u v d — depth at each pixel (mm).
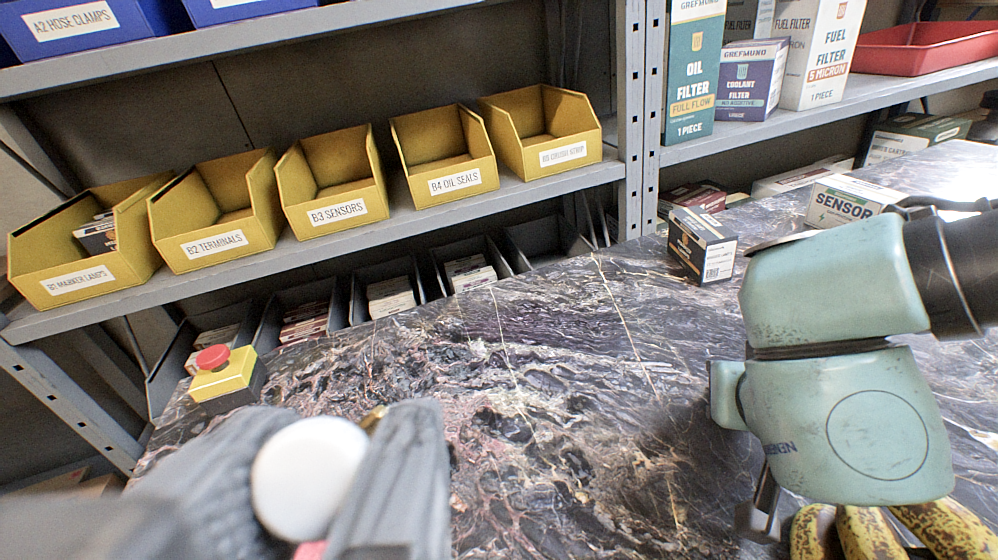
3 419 1126
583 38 1061
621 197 877
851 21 834
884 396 202
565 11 913
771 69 835
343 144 963
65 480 1153
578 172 818
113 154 906
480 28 985
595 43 1075
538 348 574
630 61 719
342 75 954
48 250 733
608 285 669
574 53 1002
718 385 336
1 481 1216
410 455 75
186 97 893
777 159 1434
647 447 425
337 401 552
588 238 1318
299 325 1021
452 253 1183
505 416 487
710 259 601
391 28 935
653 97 763
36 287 668
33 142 825
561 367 537
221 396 555
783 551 330
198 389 539
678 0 721
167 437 547
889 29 1209
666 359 519
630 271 692
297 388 586
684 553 341
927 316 189
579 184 812
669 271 674
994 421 387
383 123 1029
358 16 582
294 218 731
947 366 444
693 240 619
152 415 851
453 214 770
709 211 1114
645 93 755
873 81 1016
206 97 903
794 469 222
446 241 1237
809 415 214
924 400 202
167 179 867
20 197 896
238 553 78
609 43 1088
